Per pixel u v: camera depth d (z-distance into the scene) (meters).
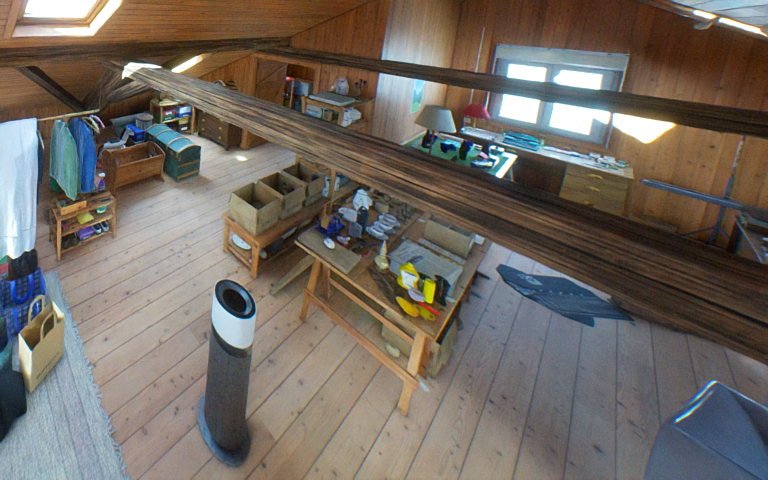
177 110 5.847
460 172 1.054
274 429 1.797
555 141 4.314
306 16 3.717
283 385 2.010
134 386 1.978
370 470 1.648
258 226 2.791
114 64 3.249
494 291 2.754
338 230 2.494
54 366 2.068
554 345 2.314
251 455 1.689
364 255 2.236
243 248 3.039
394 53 3.815
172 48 3.411
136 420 1.816
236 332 1.597
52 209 3.066
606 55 3.913
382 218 2.659
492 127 4.824
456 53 5.158
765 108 3.184
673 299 0.704
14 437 1.724
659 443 1.401
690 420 1.401
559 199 0.921
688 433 1.364
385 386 2.023
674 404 1.979
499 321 2.483
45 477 1.582
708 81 3.424
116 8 2.227
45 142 5.407
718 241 3.394
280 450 1.712
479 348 2.275
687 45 3.519
